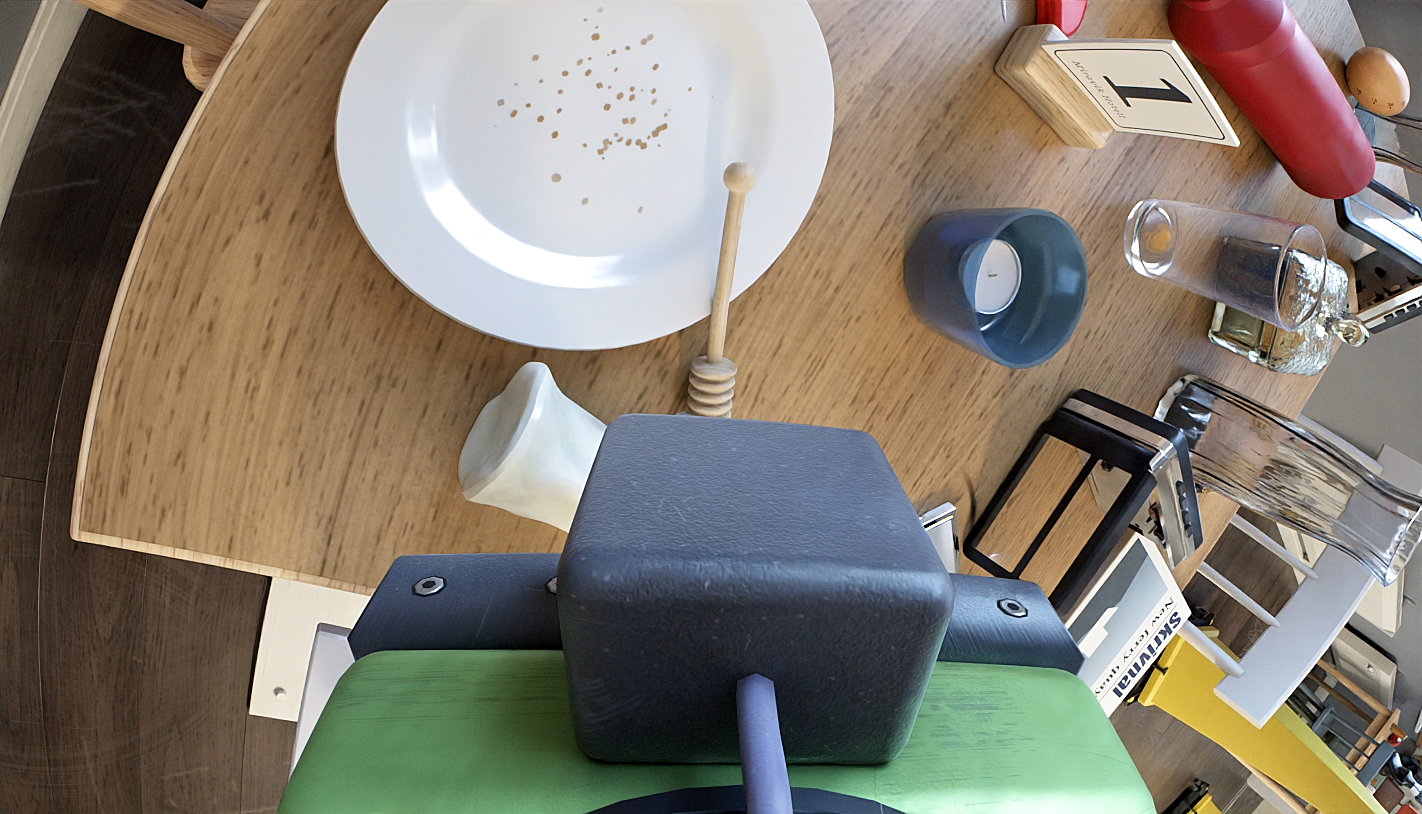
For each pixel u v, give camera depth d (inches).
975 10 7.46
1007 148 9.88
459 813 2.13
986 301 11.11
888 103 8.48
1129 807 2.66
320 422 7.83
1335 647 116.63
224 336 6.14
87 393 17.88
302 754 2.21
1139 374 15.68
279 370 6.98
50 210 9.78
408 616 2.81
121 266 15.22
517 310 7.94
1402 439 42.53
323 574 9.27
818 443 2.63
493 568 3.15
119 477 6.21
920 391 13.03
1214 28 7.26
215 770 34.75
